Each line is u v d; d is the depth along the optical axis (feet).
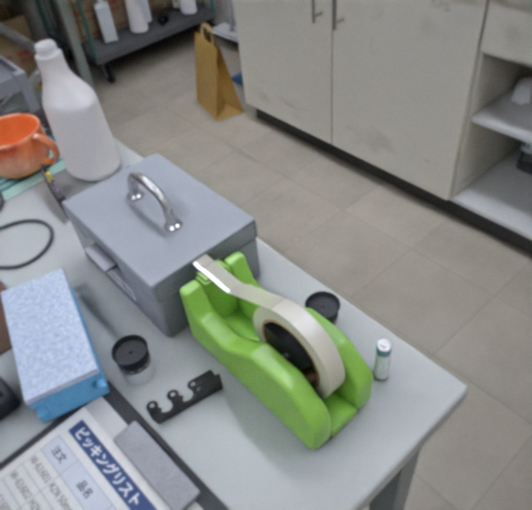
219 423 1.684
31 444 1.683
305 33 6.117
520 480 3.992
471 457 4.148
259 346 1.574
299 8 5.981
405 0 4.914
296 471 1.553
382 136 6.055
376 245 5.905
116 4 9.348
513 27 4.301
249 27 6.821
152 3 9.941
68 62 10.213
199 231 1.898
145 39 9.221
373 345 1.838
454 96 5.059
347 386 1.586
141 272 1.778
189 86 9.034
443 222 6.066
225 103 8.137
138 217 1.987
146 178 1.899
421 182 5.974
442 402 1.663
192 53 9.972
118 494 1.541
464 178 5.766
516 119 5.042
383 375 1.720
